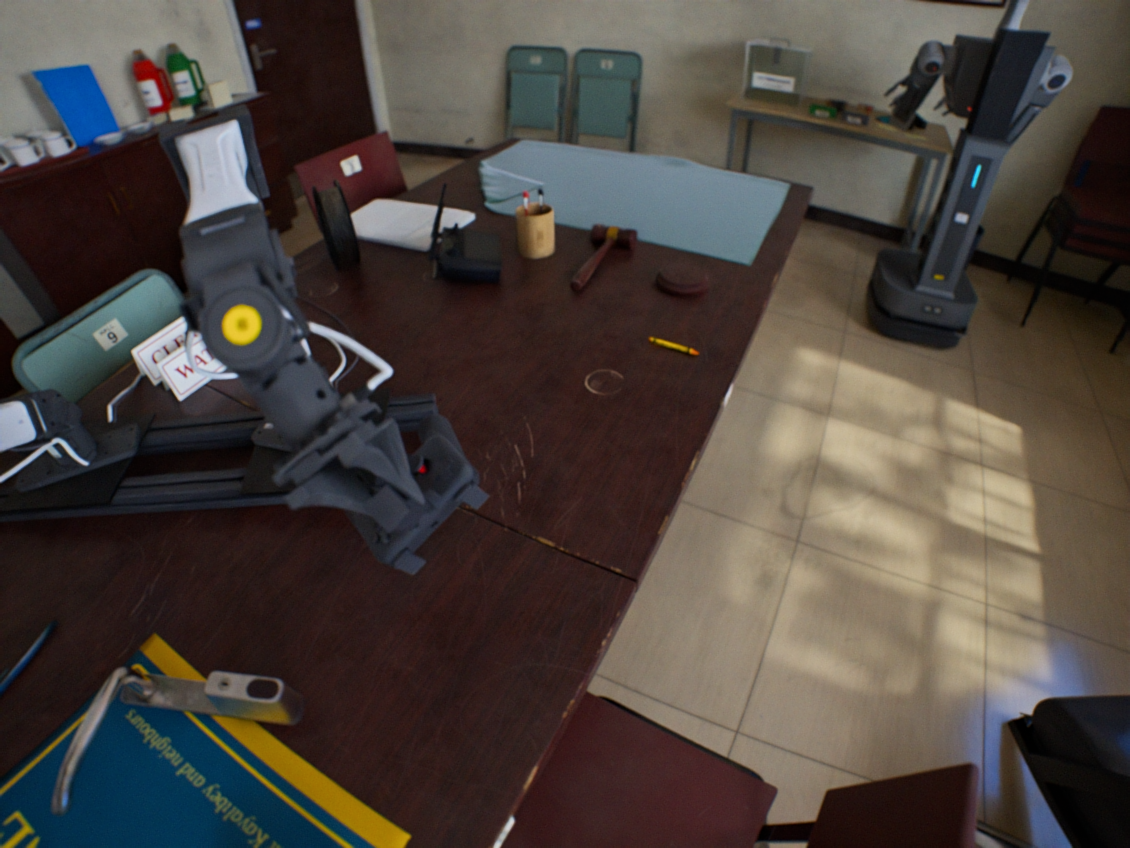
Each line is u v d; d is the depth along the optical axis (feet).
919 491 5.554
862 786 1.732
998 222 8.839
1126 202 6.928
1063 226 7.045
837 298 8.439
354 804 1.542
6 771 1.554
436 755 1.682
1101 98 7.069
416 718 1.775
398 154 14.183
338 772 1.619
